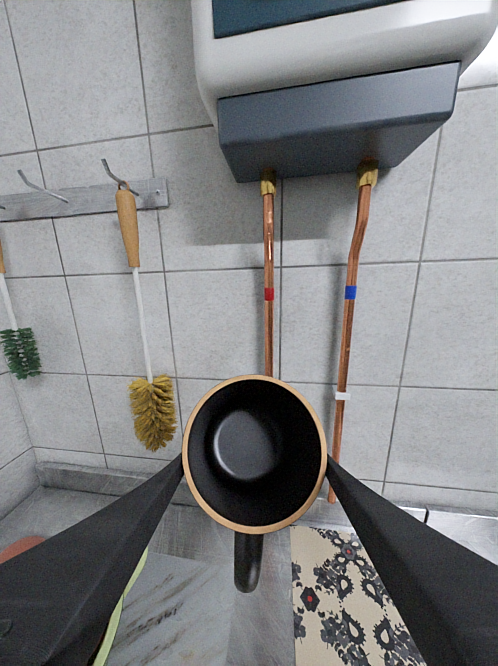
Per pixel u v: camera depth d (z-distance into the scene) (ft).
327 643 1.051
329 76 0.708
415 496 1.475
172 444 1.673
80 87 1.164
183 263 1.316
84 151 1.241
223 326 1.377
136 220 1.164
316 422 0.465
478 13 0.598
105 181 1.265
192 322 1.402
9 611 0.181
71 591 0.197
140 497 0.330
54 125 1.231
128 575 0.258
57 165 1.283
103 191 1.263
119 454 1.780
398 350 1.257
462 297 1.144
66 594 0.195
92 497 1.815
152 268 1.352
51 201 1.323
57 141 1.250
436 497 1.453
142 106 1.144
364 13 0.631
